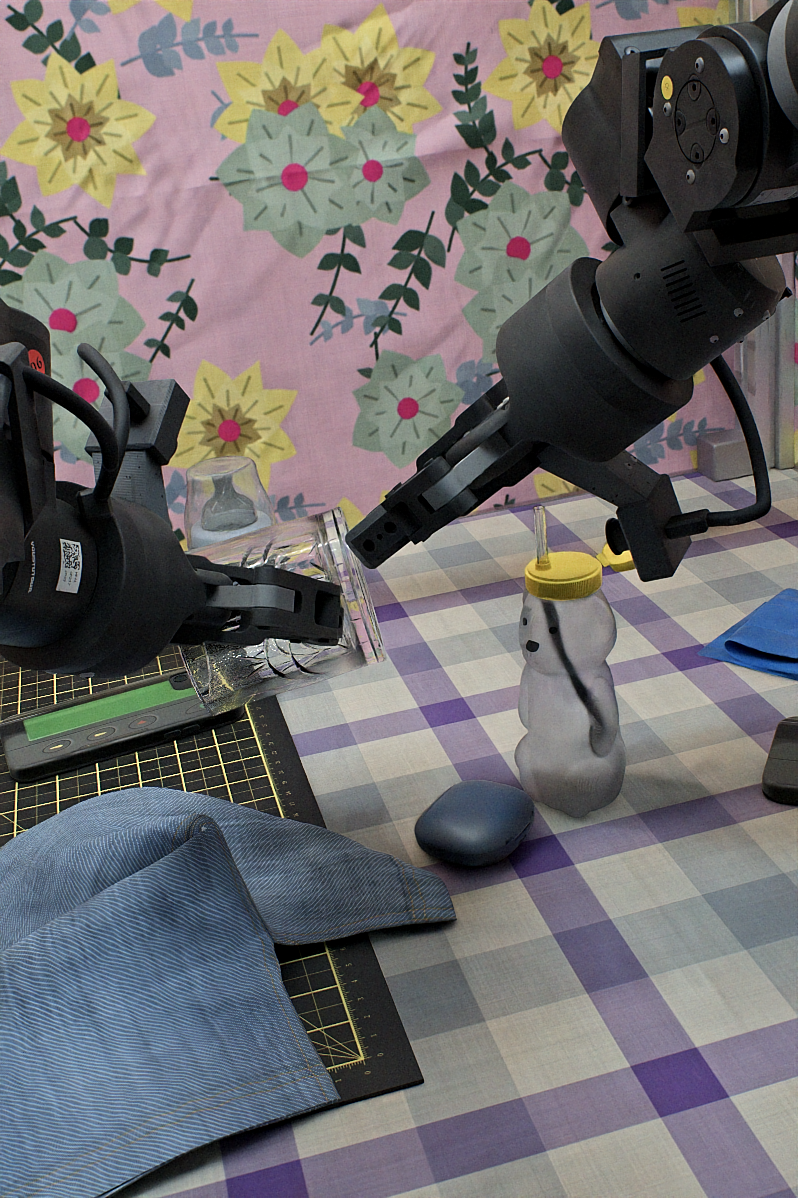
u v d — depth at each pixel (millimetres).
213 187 1004
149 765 806
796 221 461
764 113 404
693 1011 558
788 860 648
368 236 1047
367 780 766
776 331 1132
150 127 976
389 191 1038
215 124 987
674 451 1188
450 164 1042
